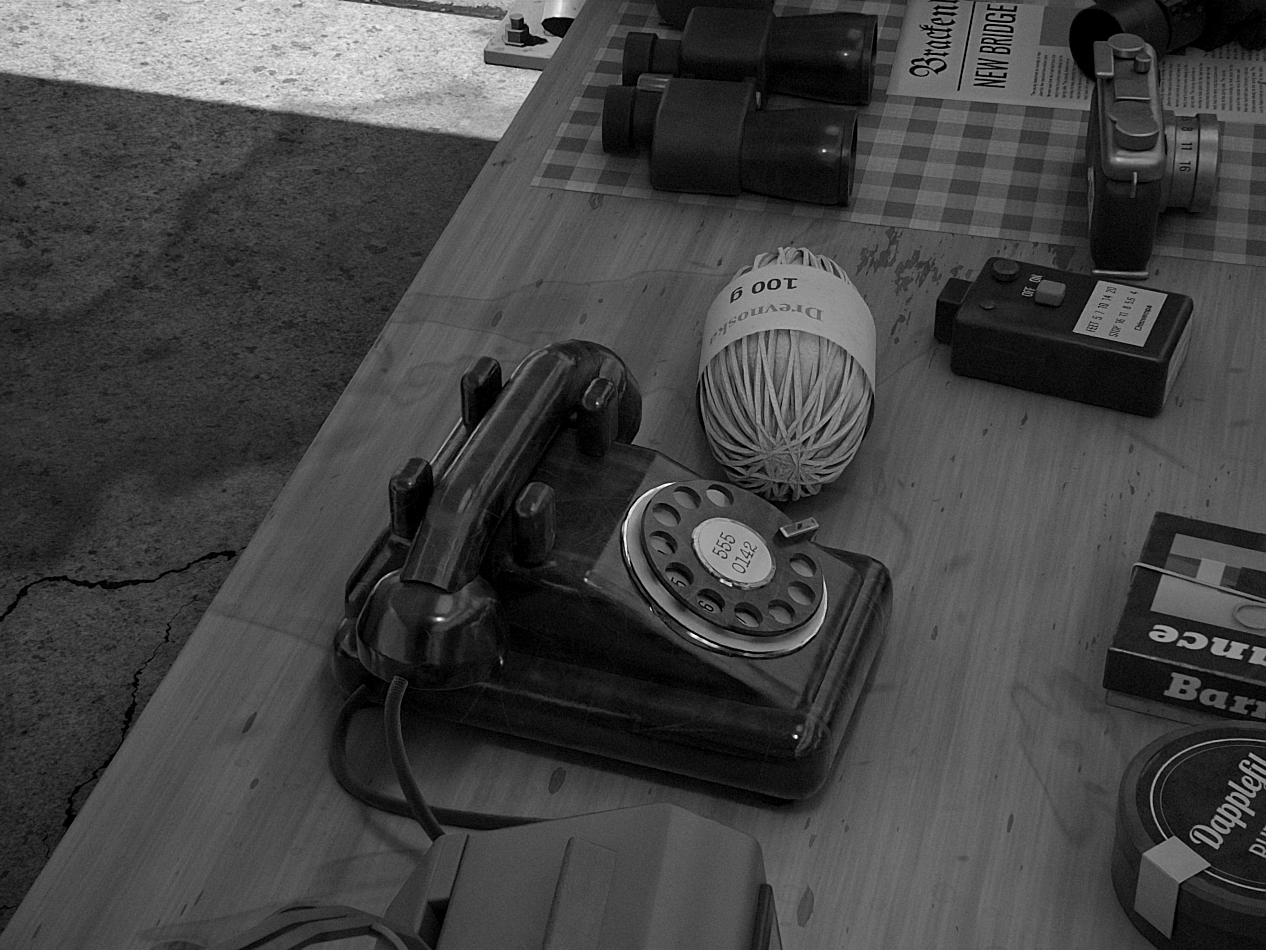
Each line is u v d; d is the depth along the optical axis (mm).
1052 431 1217
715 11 1474
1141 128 1287
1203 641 1043
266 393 2585
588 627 1000
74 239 2828
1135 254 1317
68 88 3113
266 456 2496
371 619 967
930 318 1298
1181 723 1050
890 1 1591
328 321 2693
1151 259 1344
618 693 1002
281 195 2907
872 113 1474
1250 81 1502
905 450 1205
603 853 828
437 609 958
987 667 1078
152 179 2935
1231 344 1278
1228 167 1421
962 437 1214
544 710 1011
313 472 1192
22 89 3110
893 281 1327
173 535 2394
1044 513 1165
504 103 3086
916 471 1191
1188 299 1246
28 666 2244
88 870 984
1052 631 1097
